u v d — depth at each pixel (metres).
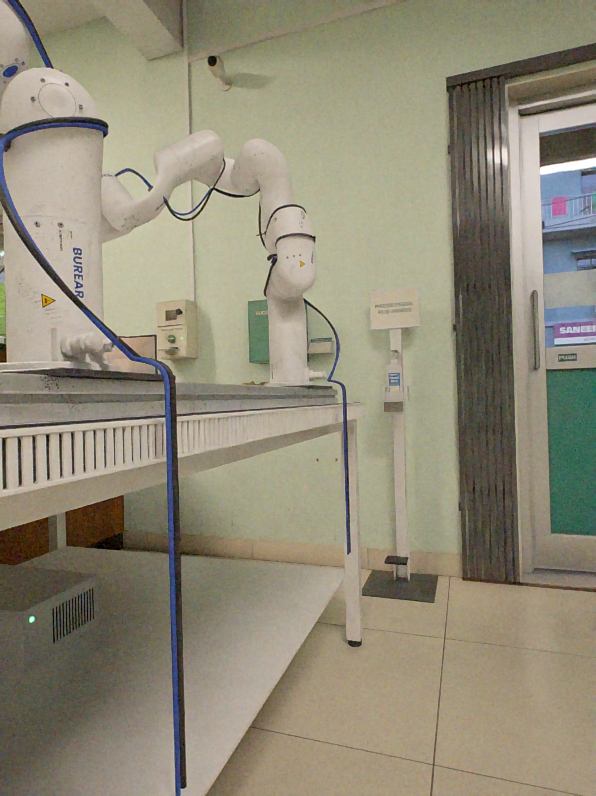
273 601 1.422
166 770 0.779
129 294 2.795
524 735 1.176
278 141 2.496
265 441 0.883
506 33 2.147
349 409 1.369
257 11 2.530
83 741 0.851
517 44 2.133
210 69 2.441
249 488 2.557
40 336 0.486
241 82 2.561
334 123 2.400
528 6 2.118
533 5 2.112
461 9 2.207
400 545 2.208
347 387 2.385
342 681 1.422
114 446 0.444
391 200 2.312
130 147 2.788
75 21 2.875
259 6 2.526
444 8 2.231
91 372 0.454
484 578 2.177
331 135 2.405
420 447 2.274
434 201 2.249
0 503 0.375
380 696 1.345
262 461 2.533
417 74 2.271
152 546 2.741
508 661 1.503
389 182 2.315
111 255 2.834
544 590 2.036
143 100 2.758
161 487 2.732
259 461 2.538
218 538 2.606
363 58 2.352
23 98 0.476
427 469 2.265
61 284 0.424
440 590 2.066
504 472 2.116
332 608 1.919
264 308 2.372
